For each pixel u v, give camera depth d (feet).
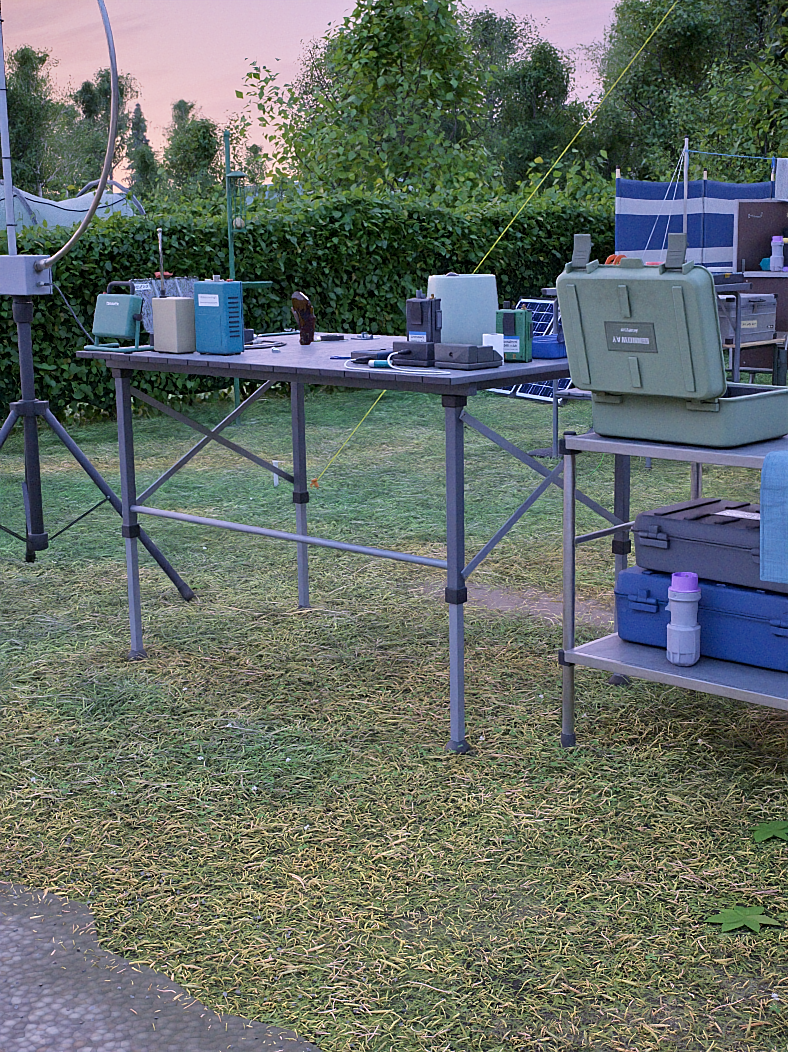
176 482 19.260
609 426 8.778
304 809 8.220
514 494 17.990
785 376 22.360
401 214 28.572
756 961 6.616
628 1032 6.055
